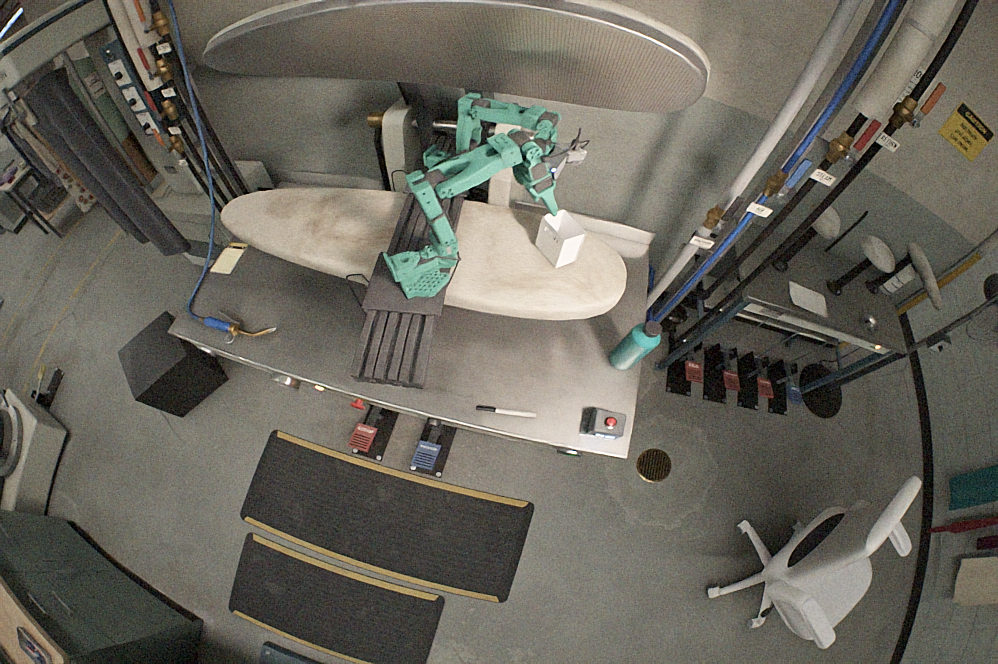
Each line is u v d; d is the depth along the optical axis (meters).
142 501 1.235
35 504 0.942
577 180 1.384
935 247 0.958
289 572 1.196
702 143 1.067
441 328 0.949
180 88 0.735
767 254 1.172
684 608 1.200
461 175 0.487
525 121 0.603
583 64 0.514
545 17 0.401
